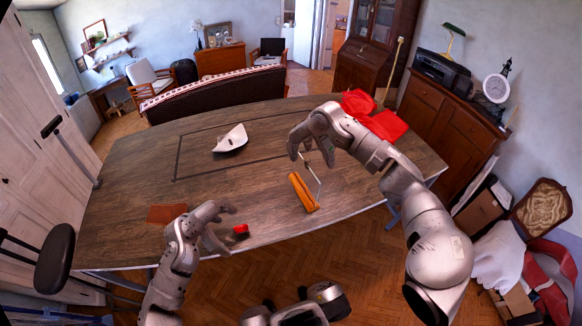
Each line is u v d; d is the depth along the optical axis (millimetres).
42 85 368
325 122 329
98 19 1229
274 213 544
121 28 1610
